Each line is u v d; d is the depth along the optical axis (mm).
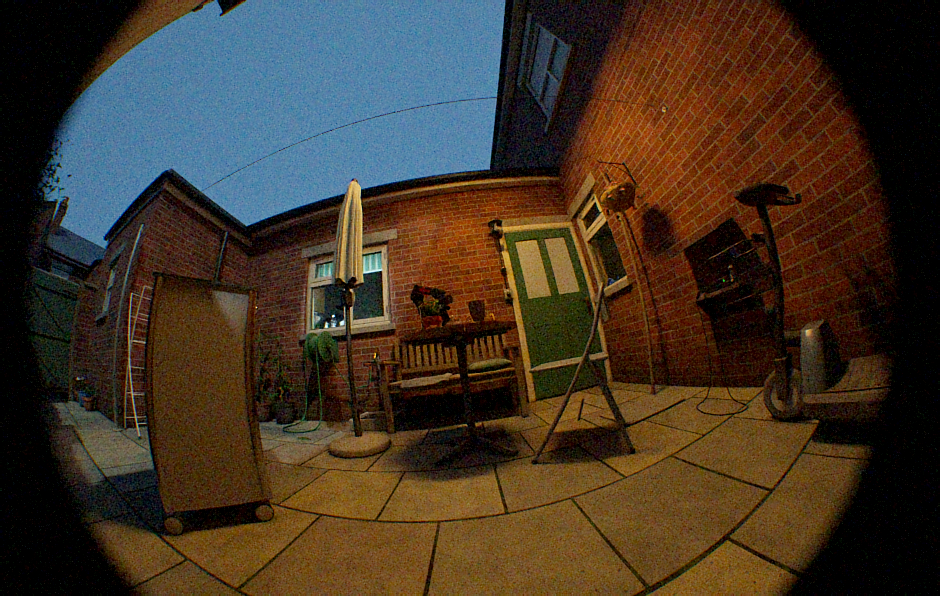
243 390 589
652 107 1087
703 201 974
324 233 2928
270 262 2853
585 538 386
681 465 510
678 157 1058
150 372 336
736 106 496
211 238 2142
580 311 2576
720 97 561
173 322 439
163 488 237
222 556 223
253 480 497
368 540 474
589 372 2395
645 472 575
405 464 1115
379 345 2531
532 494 678
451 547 453
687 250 1203
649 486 492
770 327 620
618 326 2188
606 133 1711
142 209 1269
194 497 310
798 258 425
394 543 470
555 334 2527
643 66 960
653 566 211
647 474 559
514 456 1064
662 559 216
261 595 166
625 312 2049
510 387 2286
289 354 2512
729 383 887
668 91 887
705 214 986
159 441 295
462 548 445
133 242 1129
